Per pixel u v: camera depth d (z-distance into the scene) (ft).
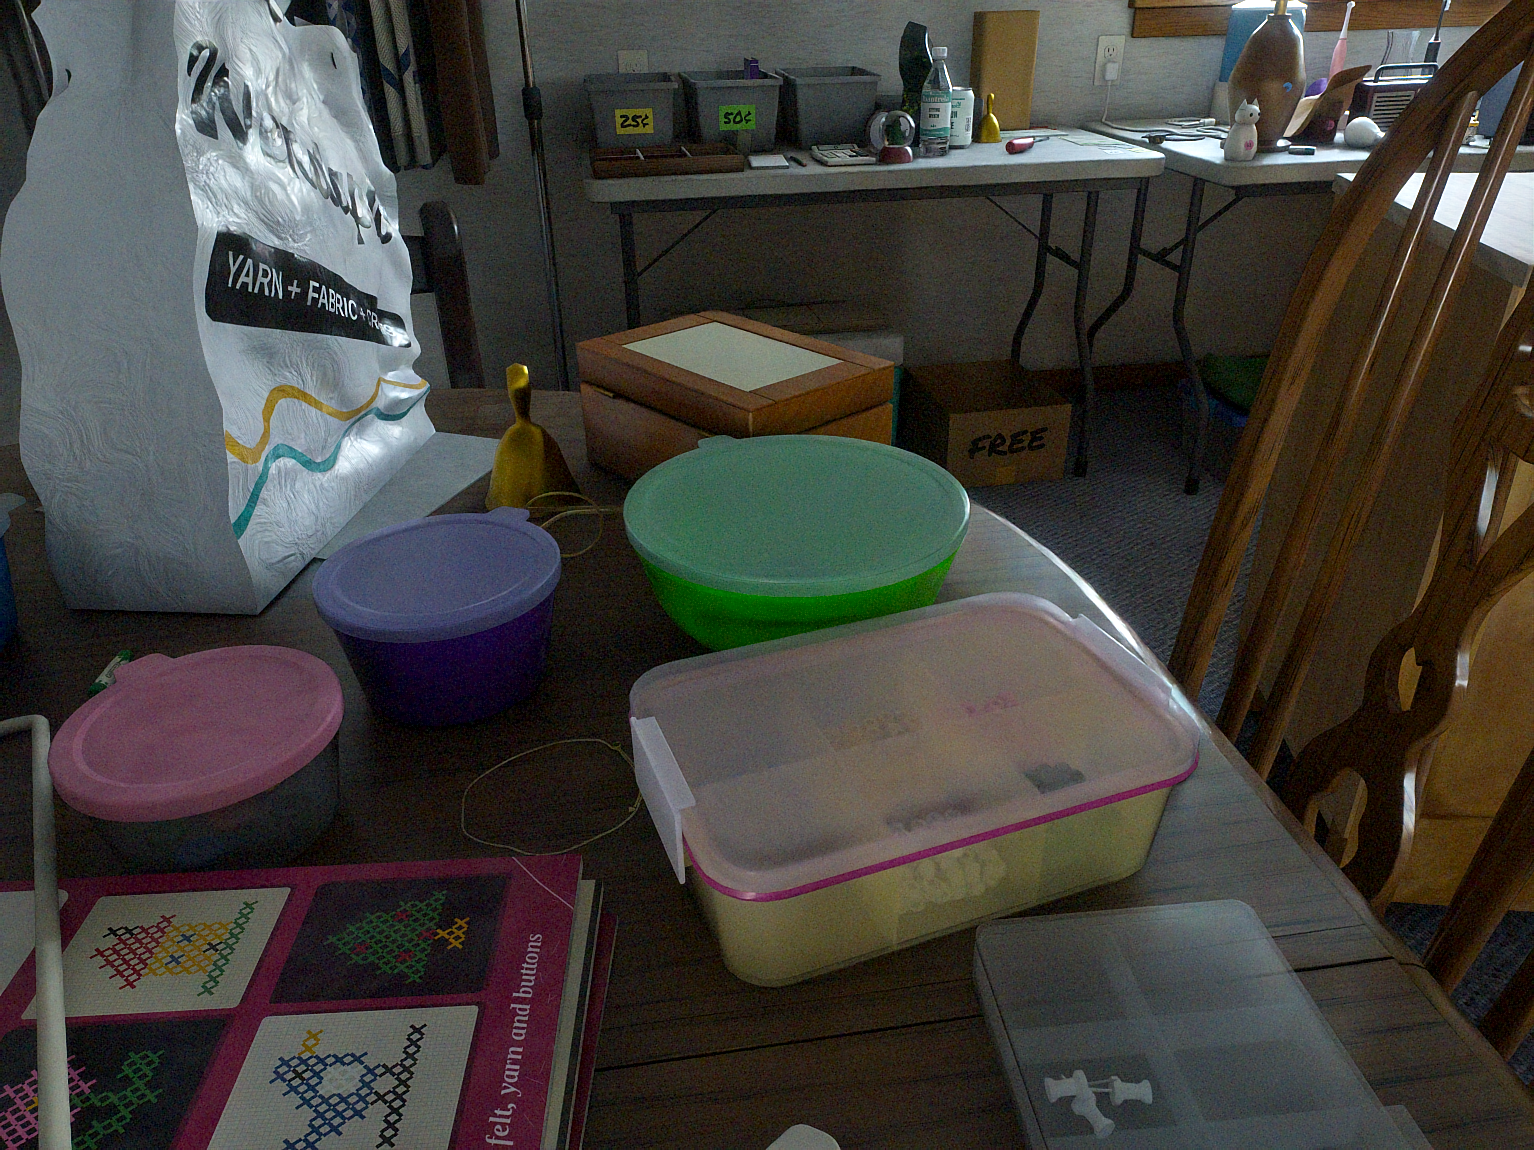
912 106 8.043
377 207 2.730
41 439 2.060
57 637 2.112
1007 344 10.198
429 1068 1.162
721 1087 1.232
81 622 2.161
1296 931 1.414
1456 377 3.747
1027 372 9.190
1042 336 10.213
